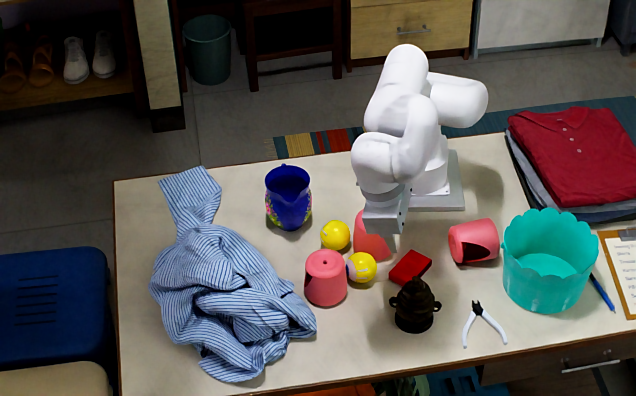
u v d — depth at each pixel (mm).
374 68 3745
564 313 1928
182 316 1843
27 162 3390
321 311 1944
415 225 2110
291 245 2073
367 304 1955
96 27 3722
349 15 3545
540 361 1947
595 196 2036
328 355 1866
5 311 2233
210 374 1831
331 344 1885
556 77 3698
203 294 1861
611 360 1948
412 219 2123
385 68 1728
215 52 3568
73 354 2152
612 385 2679
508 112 3543
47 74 3514
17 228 3156
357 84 3674
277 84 3681
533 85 3662
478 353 1862
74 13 3810
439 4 3553
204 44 3529
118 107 3600
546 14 3664
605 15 3711
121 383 1822
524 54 3806
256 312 1818
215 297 1833
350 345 1882
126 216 2141
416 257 2015
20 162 3391
